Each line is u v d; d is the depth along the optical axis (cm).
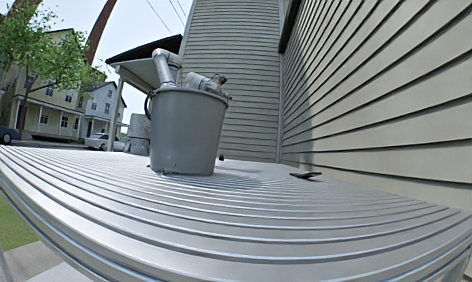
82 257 9.0
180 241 12.9
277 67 308.6
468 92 15.2
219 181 45.7
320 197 33.1
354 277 7.8
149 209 19.2
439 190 25.1
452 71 19.9
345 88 89.0
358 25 66.1
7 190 11.0
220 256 11.8
